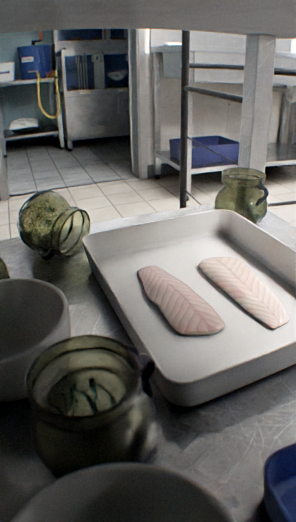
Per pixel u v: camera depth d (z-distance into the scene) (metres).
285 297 0.471
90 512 0.211
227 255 0.563
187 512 0.206
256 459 0.280
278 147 2.770
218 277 0.492
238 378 0.326
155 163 2.544
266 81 0.618
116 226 0.653
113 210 2.106
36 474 0.260
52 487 0.187
